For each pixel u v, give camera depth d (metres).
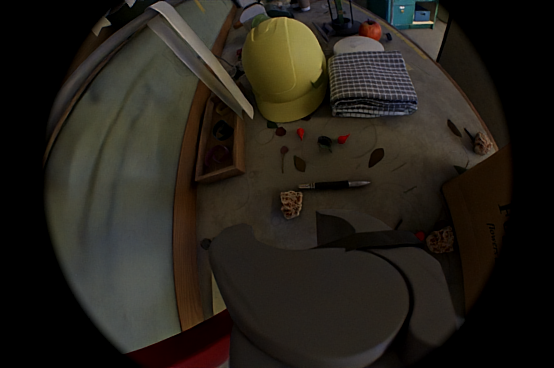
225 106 0.457
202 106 0.483
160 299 0.213
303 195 0.290
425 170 0.215
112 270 0.155
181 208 0.335
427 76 0.253
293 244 0.268
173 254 0.278
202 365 0.063
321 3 0.552
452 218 0.168
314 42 0.265
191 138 0.414
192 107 0.434
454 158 0.194
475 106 0.630
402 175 0.231
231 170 0.334
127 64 0.227
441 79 0.235
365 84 0.236
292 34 0.240
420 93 0.252
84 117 0.149
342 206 0.258
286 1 0.726
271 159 0.340
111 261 0.159
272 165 0.335
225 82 0.216
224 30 0.749
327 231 0.104
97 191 0.168
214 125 0.445
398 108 0.234
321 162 0.297
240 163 0.344
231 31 0.798
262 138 0.368
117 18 0.146
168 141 0.344
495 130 0.494
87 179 0.153
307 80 0.300
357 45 0.311
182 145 0.378
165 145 0.333
